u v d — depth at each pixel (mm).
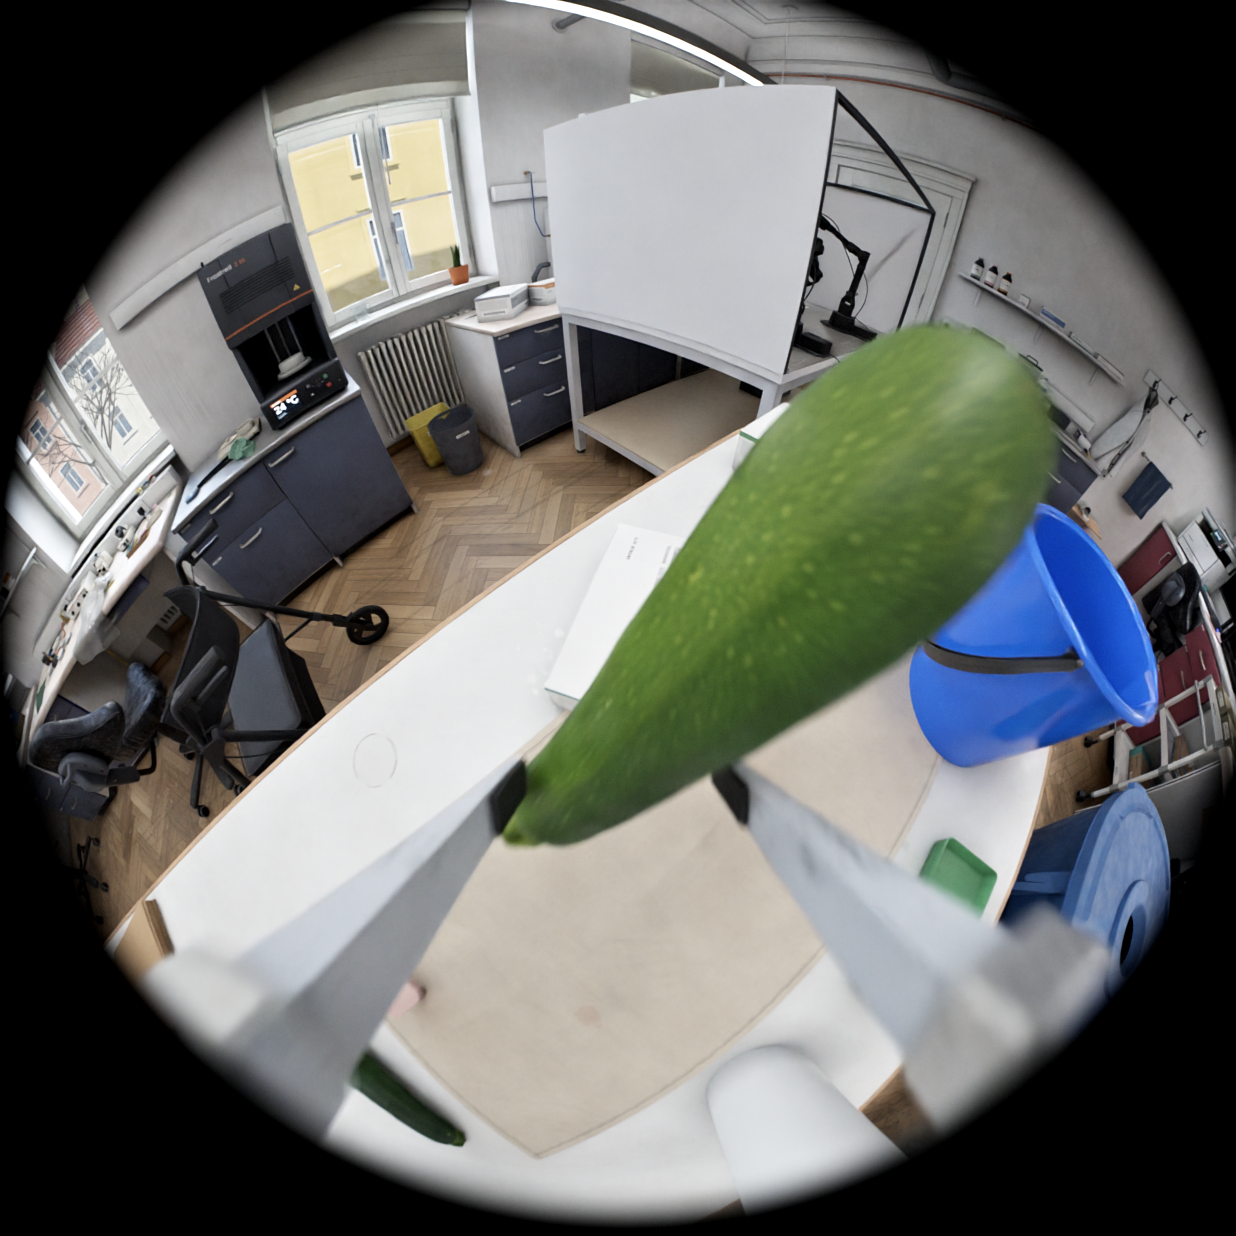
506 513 1803
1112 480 1156
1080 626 252
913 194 1130
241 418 1119
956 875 262
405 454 2174
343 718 388
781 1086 116
